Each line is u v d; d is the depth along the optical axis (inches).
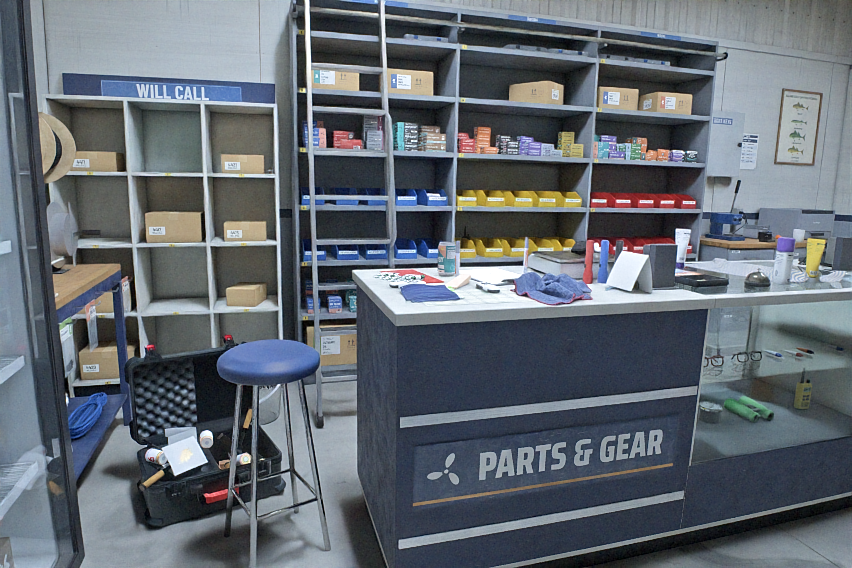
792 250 76.41
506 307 59.55
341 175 145.19
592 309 62.29
